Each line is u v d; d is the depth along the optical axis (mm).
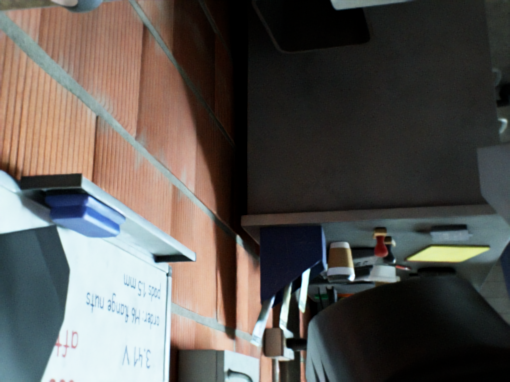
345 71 1825
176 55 1427
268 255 1724
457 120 1732
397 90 1784
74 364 868
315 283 2077
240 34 2055
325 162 1761
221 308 1639
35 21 864
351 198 1721
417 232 1798
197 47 1588
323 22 1796
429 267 2261
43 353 114
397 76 1795
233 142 1880
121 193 1095
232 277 1767
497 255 2075
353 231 1788
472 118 1727
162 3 1359
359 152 1753
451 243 1921
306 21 1808
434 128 1737
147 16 1269
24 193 771
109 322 978
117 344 1000
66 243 868
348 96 1803
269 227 1745
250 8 1932
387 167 1728
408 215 1668
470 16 1809
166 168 1324
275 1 1742
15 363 104
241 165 1951
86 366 900
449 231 1721
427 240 1886
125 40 1158
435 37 1809
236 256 1827
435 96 1761
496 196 132
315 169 1760
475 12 1809
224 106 1801
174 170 1365
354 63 1827
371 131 1763
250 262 1988
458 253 2011
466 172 1690
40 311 115
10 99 801
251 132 1821
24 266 112
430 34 1814
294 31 1810
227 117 1825
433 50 1799
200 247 1512
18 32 823
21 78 828
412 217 1665
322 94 1817
